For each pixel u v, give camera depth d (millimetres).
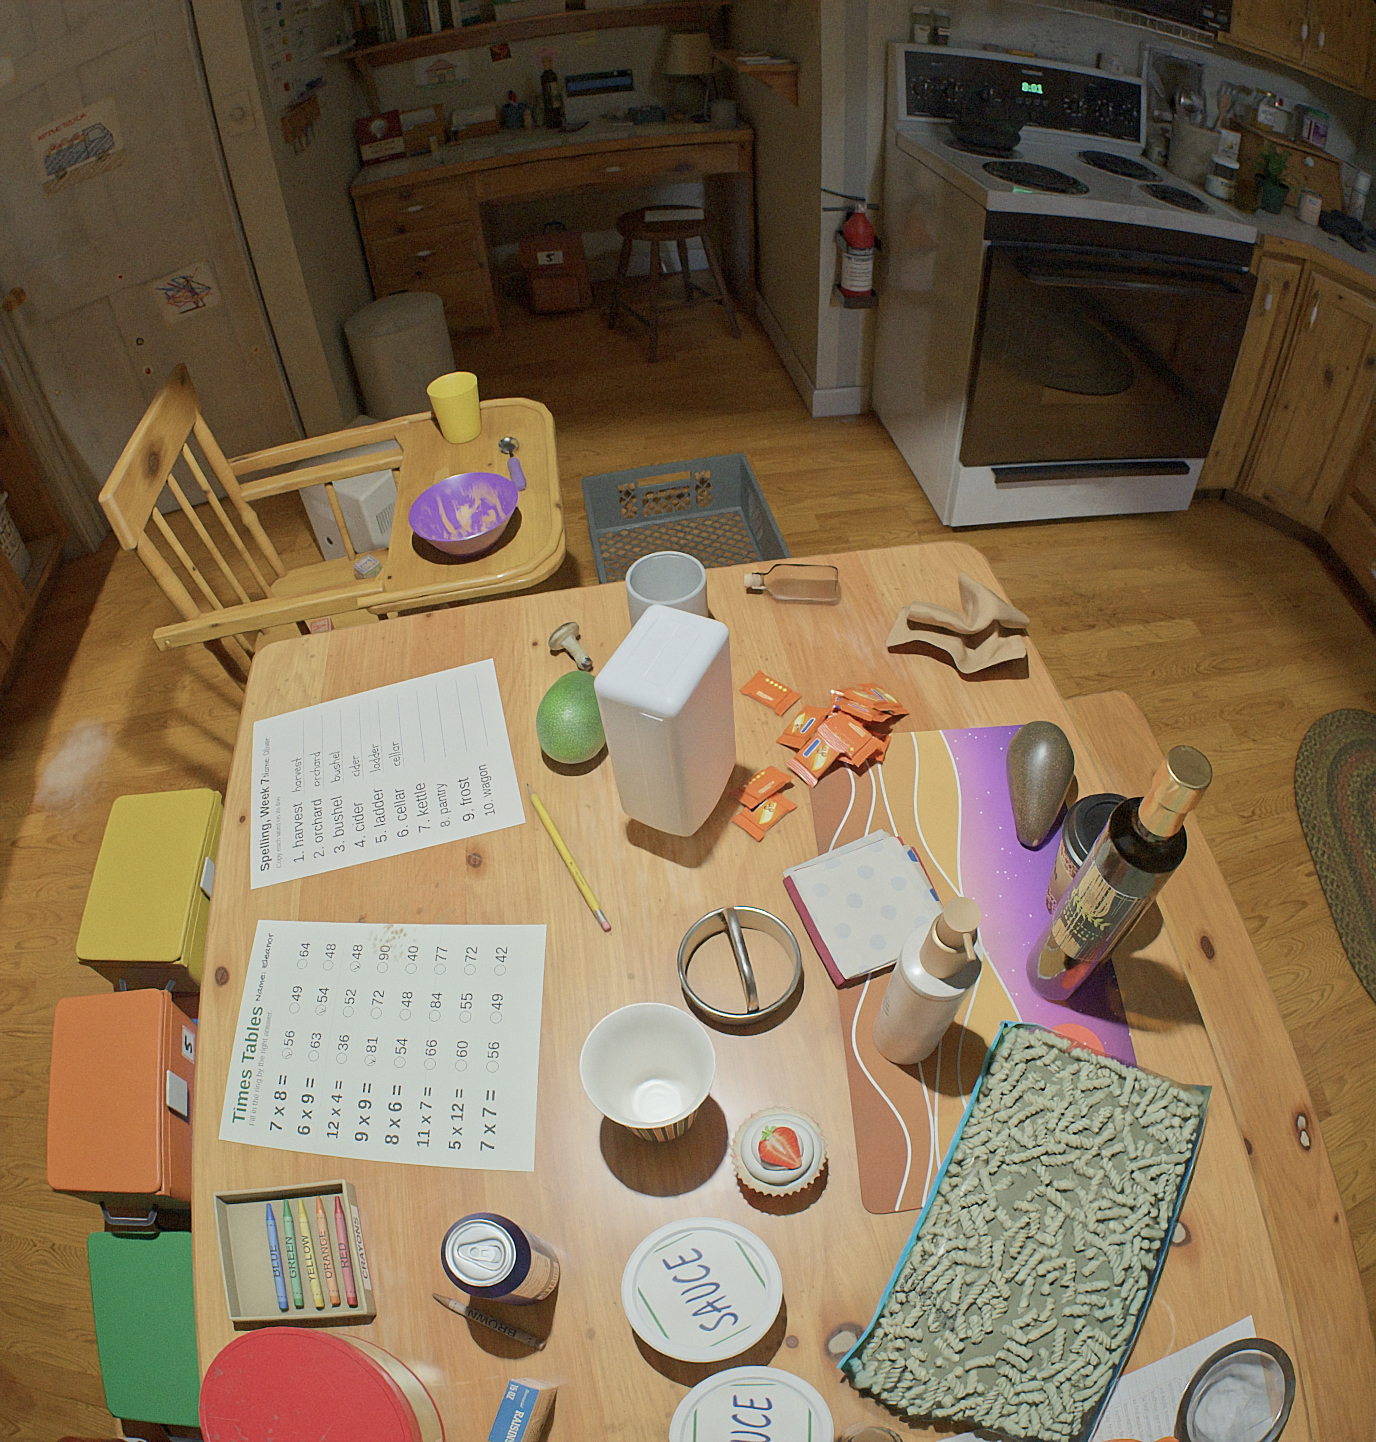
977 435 1911
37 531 2307
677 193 3066
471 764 871
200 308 2020
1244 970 971
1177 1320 495
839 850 784
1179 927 1022
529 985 724
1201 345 1740
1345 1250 708
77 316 1916
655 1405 504
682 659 651
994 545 2168
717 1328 499
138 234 1791
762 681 908
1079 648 1937
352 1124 648
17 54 1236
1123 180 1648
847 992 703
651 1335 496
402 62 2440
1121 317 1679
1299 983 1378
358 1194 610
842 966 698
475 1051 688
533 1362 527
